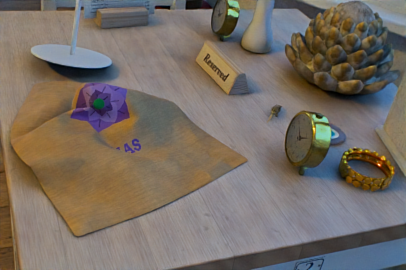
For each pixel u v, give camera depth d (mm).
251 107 850
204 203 643
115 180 633
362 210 673
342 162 724
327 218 651
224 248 586
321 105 887
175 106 775
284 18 1202
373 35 865
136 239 579
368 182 700
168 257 564
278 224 630
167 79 889
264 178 700
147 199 626
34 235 564
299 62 900
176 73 912
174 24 1088
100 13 1006
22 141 655
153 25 1069
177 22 1099
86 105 703
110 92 699
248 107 849
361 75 883
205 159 713
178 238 589
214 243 590
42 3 1268
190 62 954
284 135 794
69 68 875
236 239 600
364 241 652
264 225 625
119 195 625
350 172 709
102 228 586
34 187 626
